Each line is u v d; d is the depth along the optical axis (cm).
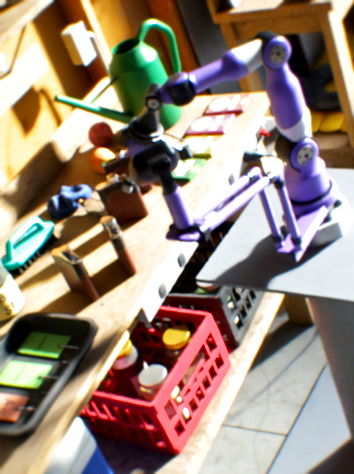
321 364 260.5
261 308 244.9
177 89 152.2
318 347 266.6
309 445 235.8
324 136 306.9
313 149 168.8
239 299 236.1
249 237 188.9
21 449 151.4
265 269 178.1
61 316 172.4
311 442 236.4
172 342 219.0
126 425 213.3
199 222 141.9
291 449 236.8
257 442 244.7
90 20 245.1
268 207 161.6
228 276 180.5
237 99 227.7
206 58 302.2
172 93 153.0
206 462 245.1
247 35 285.1
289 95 161.3
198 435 214.6
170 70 300.2
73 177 226.4
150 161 136.2
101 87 246.9
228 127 219.0
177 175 206.6
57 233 206.4
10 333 174.1
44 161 226.3
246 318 239.1
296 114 164.0
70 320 171.0
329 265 172.2
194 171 205.4
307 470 229.2
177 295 230.2
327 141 303.6
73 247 198.9
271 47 155.3
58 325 173.7
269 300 246.4
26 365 169.0
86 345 163.0
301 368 262.0
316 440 236.3
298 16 271.4
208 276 182.8
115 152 201.6
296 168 170.5
